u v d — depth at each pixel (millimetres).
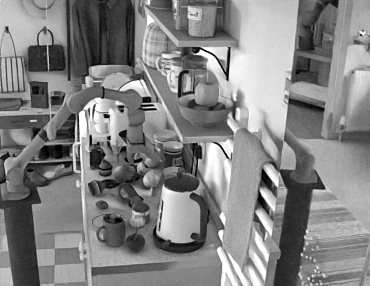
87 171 2316
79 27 4270
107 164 2267
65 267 3104
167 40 2278
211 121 1639
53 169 4206
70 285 2948
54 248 3283
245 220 1312
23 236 2022
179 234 1753
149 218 1945
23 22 4217
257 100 1508
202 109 1638
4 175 4097
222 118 1653
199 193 1760
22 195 1972
